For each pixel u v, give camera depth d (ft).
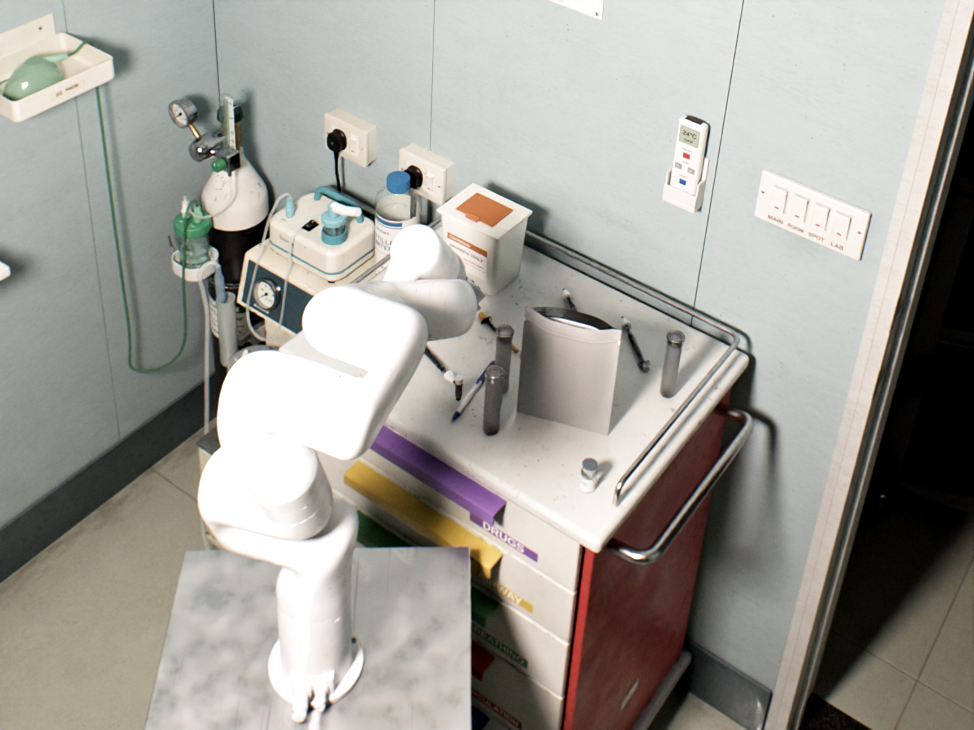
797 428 7.095
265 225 8.891
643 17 6.656
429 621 5.755
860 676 8.684
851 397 6.754
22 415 8.500
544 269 7.490
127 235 8.787
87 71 7.337
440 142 7.934
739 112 6.525
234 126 8.529
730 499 7.614
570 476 6.111
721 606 8.018
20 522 8.779
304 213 8.175
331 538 4.970
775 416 7.157
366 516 6.901
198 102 8.956
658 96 6.793
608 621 6.535
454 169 7.951
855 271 6.473
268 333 8.655
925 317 8.691
